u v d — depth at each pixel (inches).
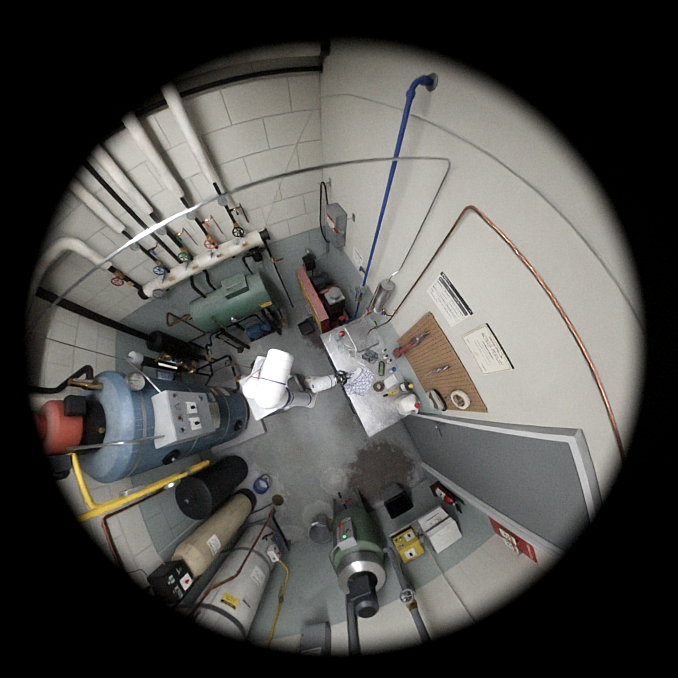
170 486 33.08
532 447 21.95
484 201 15.62
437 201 21.42
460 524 43.98
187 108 18.84
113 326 43.50
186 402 39.80
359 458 83.15
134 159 21.11
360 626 23.50
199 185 34.62
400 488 71.53
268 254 68.45
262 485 76.21
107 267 32.20
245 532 59.74
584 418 12.29
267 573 43.52
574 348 12.49
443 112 12.64
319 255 82.51
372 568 33.65
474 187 15.70
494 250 17.64
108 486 28.56
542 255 12.73
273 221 56.06
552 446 18.19
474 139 12.20
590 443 11.58
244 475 75.04
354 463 82.35
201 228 41.56
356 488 78.35
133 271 42.74
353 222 46.90
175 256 46.90
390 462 82.48
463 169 15.49
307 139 35.85
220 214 44.84
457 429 43.93
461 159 14.90
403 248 33.79
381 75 14.28
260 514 72.54
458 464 48.94
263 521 65.59
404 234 31.49
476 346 26.35
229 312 64.06
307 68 19.57
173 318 70.79
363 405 58.09
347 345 64.41
